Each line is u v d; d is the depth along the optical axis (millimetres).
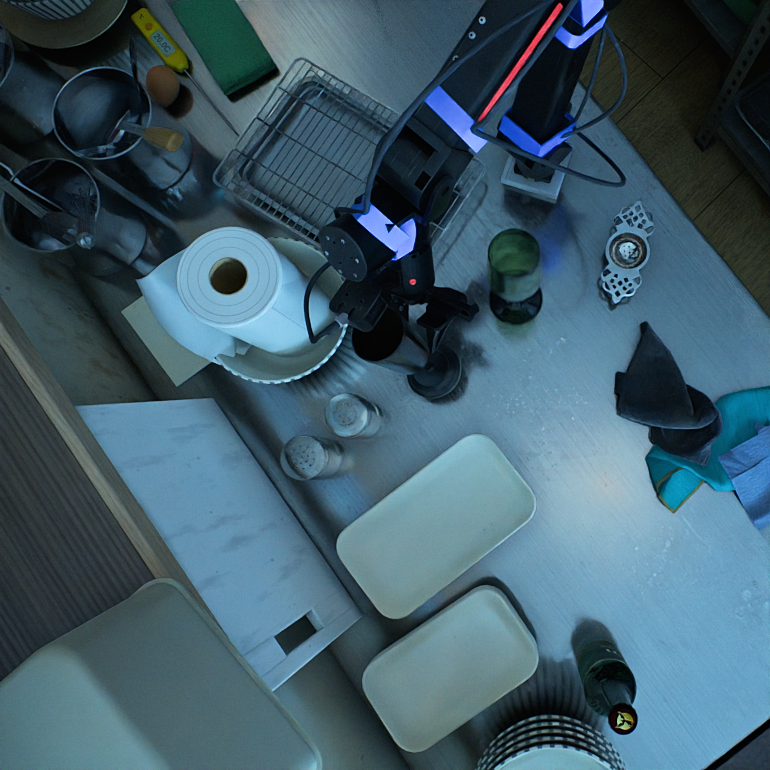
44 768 494
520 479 961
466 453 982
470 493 977
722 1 1762
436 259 1026
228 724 576
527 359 1008
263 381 911
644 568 972
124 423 807
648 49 1918
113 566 662
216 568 780
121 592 659
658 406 965
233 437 976
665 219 1032
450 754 944
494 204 1035
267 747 593
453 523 972
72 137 963
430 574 964
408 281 791
